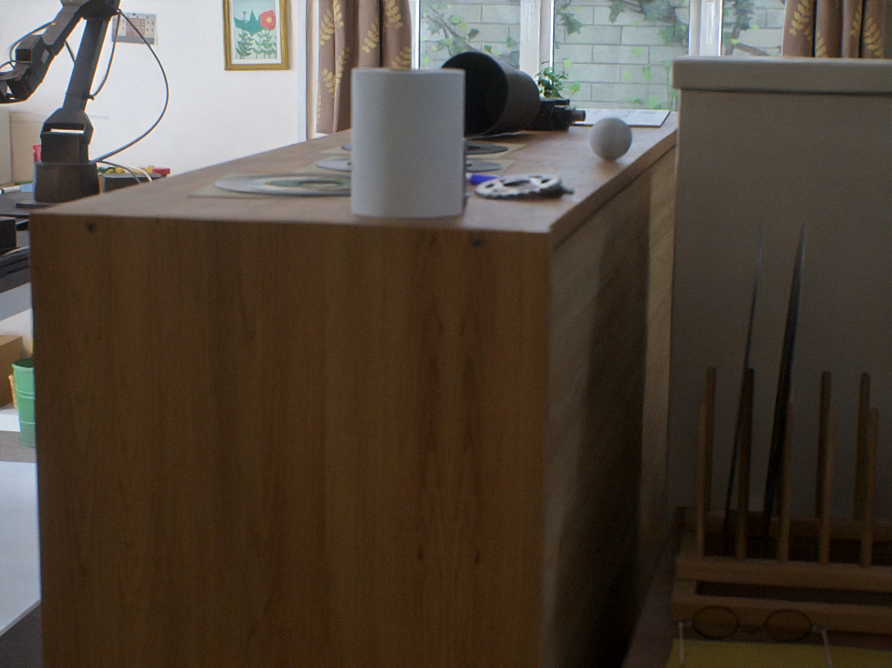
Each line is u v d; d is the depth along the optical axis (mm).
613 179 1661
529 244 1273
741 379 1774
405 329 1302
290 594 1356
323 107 5530
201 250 1323
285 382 1328
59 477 1378
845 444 1852
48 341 1361
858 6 5107
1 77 3465
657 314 2105
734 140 1822
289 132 5608
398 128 1322
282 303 1318
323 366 1320
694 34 5920
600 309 1580
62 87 5734
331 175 1613
